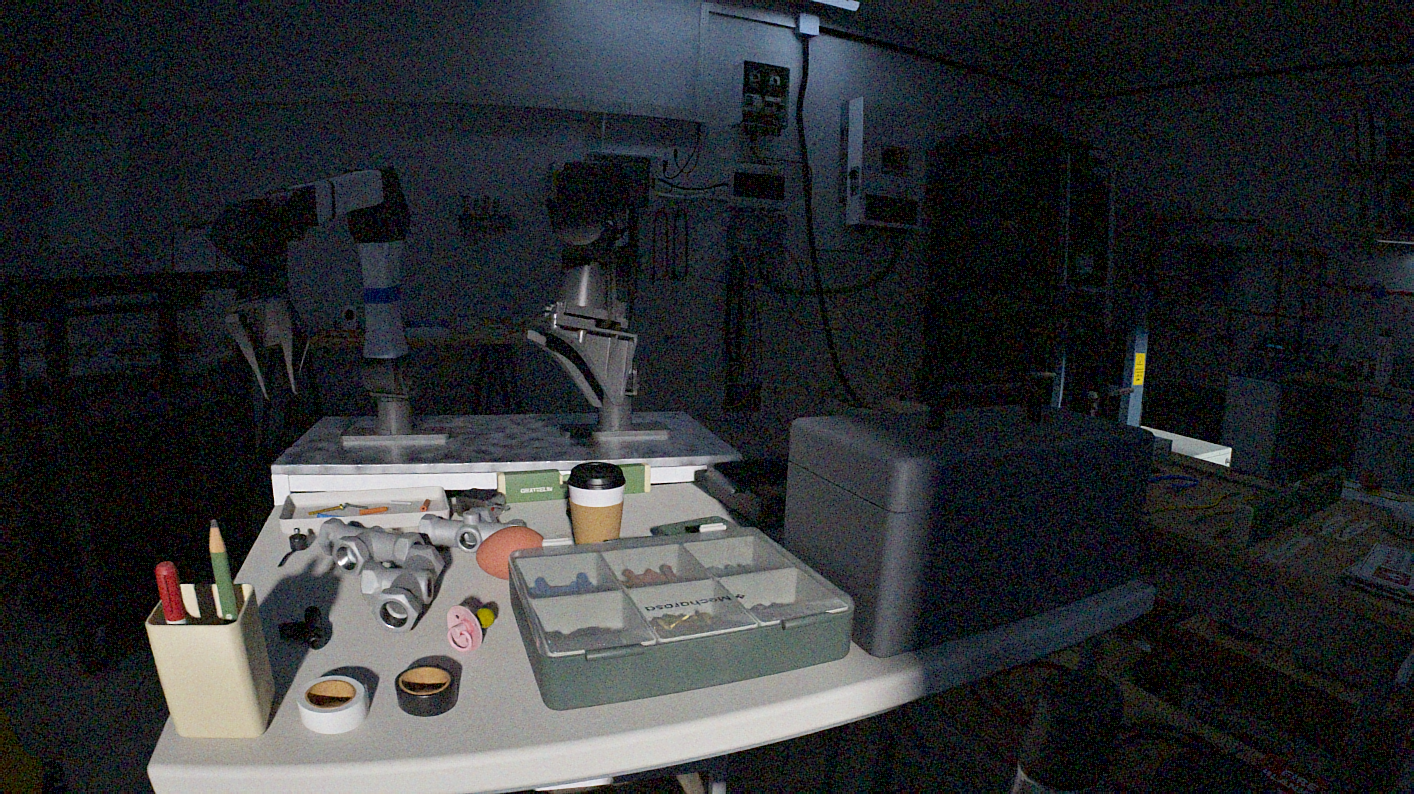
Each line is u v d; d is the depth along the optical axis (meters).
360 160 2.828
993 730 1.097
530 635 0.544
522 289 3.217
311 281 2.824
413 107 2.882
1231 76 3.221
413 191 2.948
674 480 1.175
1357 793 0.787
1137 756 0.973
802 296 3.642
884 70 3.795
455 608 0.586
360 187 0.997
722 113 3.465
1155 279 3.932
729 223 3.568
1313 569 0.603
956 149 3.727
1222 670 1.100
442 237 3.034
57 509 1.955
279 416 2.843
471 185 3.048
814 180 3.723
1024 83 4.202
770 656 0.572
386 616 0.587
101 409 1.591
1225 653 1.099
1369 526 0.709
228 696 0.396
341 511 0.889
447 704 0.489
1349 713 0.835
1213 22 2.836
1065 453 0.659
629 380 1.257
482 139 3.032
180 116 2.442
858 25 3.689
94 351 2.239
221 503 2.670
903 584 0.597
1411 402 2.114
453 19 2.877
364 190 1.007
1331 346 2.825
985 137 3.496
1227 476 0.997
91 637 1.358
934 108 3.966
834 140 3.735
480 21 2.927
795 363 3.840
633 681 0.525
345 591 0.667
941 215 4.089
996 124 3.634
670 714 0.516
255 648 0.432
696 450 1.218
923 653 0.617
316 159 2.746
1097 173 4.287
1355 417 2.731
